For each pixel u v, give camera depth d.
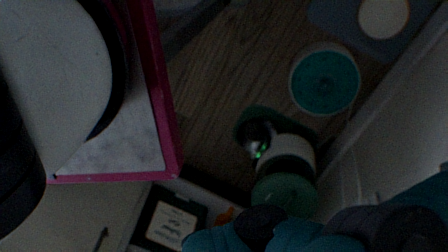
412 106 0.950
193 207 1.358
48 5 0.274
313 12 1.041
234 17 1.096
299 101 1.146
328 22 1.050
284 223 0.104
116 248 1.055
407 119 0.951
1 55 0.259
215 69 1.216
